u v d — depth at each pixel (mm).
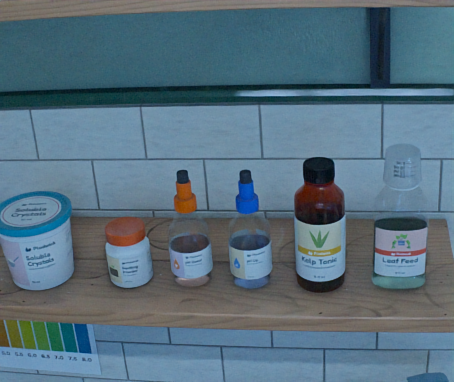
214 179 1074
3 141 1094
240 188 896
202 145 1054
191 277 938
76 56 1025
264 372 1214
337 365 1188
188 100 1017
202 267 937
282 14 962
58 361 1263
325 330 890
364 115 1003
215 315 902
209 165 1066
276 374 1212
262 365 1208
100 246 1050
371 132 1012
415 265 895
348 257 985
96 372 1261
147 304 928
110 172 1092
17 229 918
